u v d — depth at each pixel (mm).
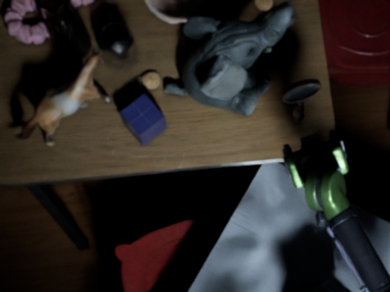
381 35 2118
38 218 2434
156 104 1746
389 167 2529
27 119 1723
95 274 2403
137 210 2455
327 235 1790
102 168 1706
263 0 1799
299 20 1810
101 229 2436
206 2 1809
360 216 1804
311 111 1760
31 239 2418
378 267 1241
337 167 1343
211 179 2490
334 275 1769
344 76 2172
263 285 1756
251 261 1767
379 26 2124
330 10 2126
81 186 2464
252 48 1582
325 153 1334
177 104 1748
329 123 1756
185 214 2460
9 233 2419
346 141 2542
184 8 1796
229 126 1743
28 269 2396
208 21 1580
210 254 1766
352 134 2549
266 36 1571
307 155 1351
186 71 1681
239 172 2500
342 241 1257
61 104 1606
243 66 1607
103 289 2393
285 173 1819
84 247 2398
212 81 1573
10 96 1733
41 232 2424
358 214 1805
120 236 2434
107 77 1755
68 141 1716
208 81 1575
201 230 1970
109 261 2414
